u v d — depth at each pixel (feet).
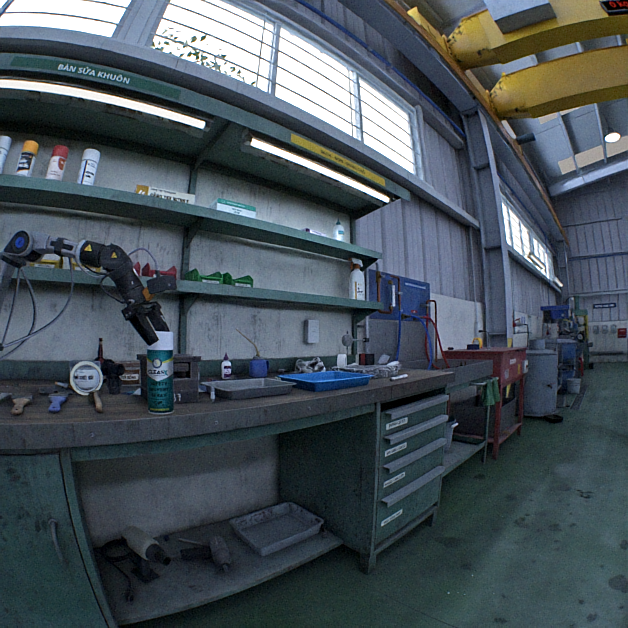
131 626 2.270
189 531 4.088
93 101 2.698
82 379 2.900
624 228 26.671
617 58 7.885
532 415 11.008
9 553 1.250
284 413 2.820
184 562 3.322
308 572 3.802
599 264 29.390
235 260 5.075
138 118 3.117
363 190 5.395
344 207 6.715
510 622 2.265
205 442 2.465
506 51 9.114
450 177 12.214
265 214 5.486
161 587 2.749
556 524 4.058
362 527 3.853
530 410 11.168
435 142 11.673
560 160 25.822
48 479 1.611
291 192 5.793
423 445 4.590
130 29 3.898
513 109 12.945
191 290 3.820
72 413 1.930
